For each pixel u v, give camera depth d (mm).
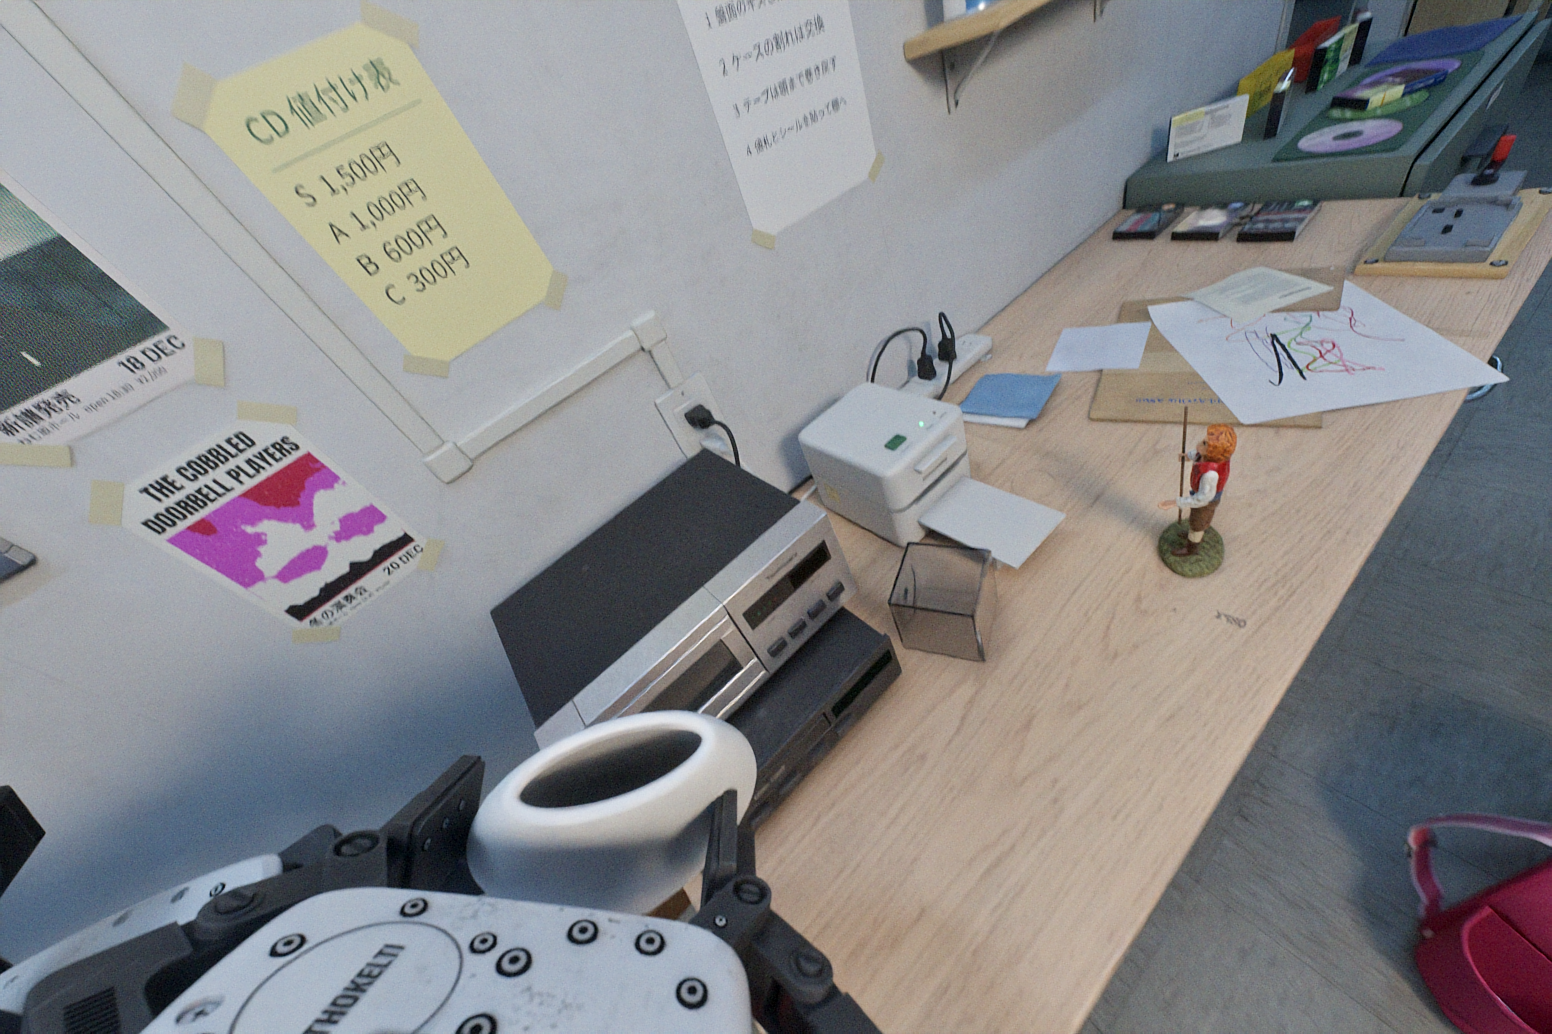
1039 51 782
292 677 496
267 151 372
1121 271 891
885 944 375
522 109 448
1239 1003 839
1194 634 450
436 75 410
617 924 115
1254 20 1122
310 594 480
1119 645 464
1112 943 337
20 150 315
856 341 770
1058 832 386
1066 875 368
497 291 483
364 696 540
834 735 469
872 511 616
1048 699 453
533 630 455
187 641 441
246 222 379
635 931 113
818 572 454
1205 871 958
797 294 680
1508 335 1522
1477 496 1246
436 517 521
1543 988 671
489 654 604
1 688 388
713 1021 97
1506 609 1076
